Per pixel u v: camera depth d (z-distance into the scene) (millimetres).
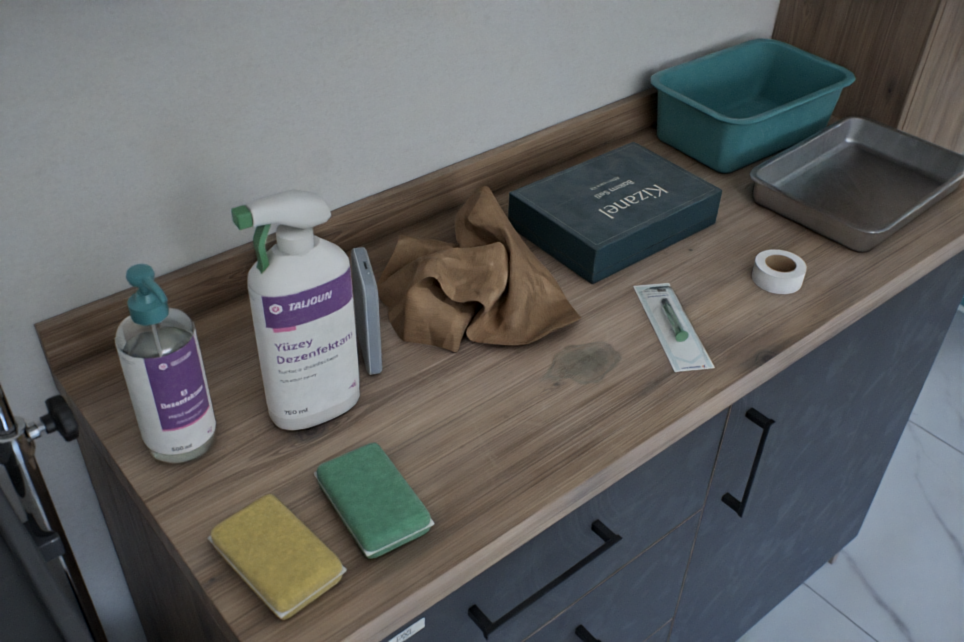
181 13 961
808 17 1604
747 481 1225
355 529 871
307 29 1064
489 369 1082
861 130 1501
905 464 2208
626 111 1488
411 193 1275
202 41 991
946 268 1395
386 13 1122
